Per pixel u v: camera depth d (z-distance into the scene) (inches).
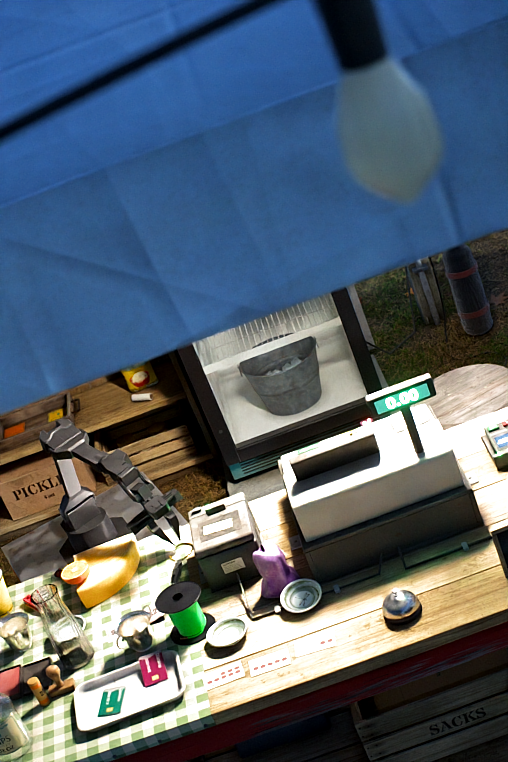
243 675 118.68
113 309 56.45
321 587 125.65
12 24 63.24
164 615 129.85
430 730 131.12
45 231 54.61
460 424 152.72
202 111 54.42
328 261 56.70
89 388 214.33
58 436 144.28
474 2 54.25
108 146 54.63
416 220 56.37
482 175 55.85
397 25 54.65
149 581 135.39
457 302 213.10
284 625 122.75
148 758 120.30
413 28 54.23
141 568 137.75
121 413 203.78
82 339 56.87
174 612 122.98
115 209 54.58
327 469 125.74
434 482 123.52
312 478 125.70
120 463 136.05
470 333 215.33
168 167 54.09
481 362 207.68
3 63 61.32
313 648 118.68
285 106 53.58
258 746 141.61
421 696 132.08
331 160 54.79
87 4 62.67
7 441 204.83
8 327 56.22
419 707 129.64
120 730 117.79
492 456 132.36
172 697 118.09
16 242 54.66
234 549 128.50
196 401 204.92
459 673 132.59
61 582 140.30
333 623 120.74
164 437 206.89
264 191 55.02
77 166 54.36
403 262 57.13
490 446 134.95
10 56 61.53
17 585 142.50
